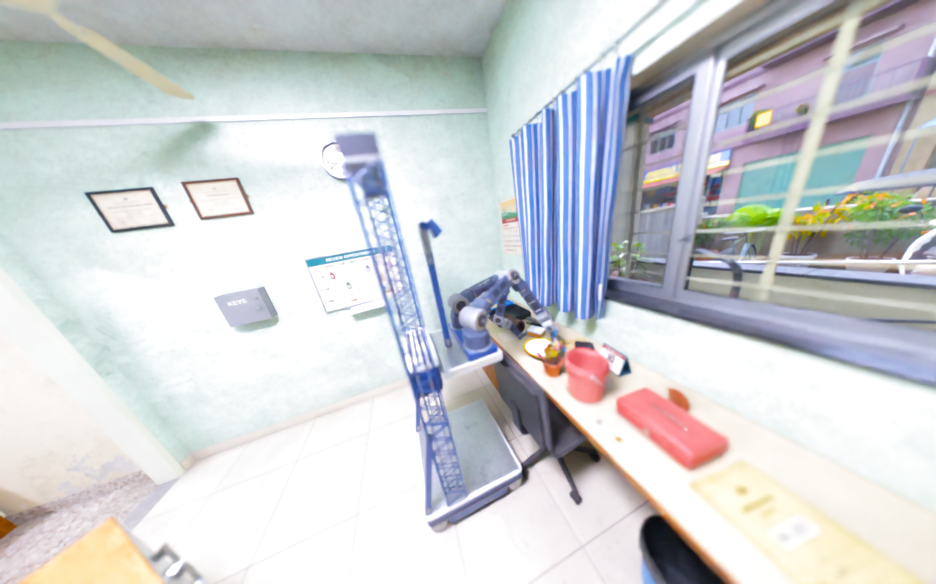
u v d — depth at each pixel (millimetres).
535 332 1484
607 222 1003
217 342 1690
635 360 1118
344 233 1767
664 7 706
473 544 1074
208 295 1595
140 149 1305
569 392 1000
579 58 1006
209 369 1721
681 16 676
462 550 1060
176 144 1346
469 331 1002
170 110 1302
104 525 770
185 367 1667
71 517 1571
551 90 1194
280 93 1432
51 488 1604
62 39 1114
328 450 1731
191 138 1359
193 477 1710
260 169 1501
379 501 1325
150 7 1050
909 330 539
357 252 1823
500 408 1829
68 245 1316
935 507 496
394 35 1420
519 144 1393
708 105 758
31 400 1445
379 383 2229
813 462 615
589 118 901
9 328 1233
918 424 491
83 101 1195
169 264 1483
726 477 613
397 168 1764
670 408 763
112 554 680
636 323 1064
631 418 797
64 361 1341
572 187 1098
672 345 935
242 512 1401
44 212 1254
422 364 940
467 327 1004
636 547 973
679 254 927
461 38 1534
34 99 1144
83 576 639
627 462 694
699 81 750
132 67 975
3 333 1328
